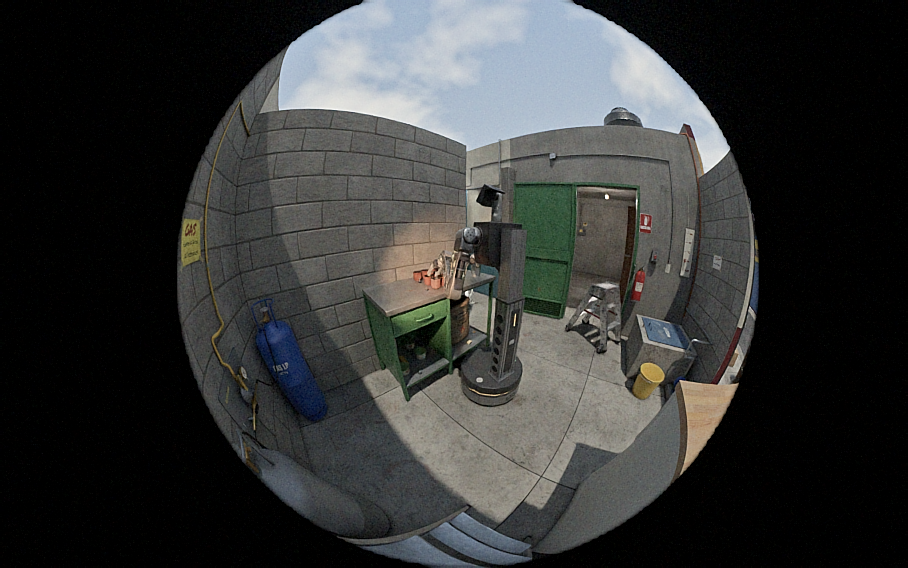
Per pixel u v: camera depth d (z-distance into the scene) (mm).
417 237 1645
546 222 2403
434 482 584
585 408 1034
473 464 726
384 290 1313
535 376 1507
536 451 774
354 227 1192
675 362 810
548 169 2290
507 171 2572
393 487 497
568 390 1270
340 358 1228
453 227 1955
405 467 659
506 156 2704
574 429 874
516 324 1127
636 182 1464
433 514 358
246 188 464
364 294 1294
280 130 503
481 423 1052
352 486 406
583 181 1988
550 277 2551
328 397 1053
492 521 315
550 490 462
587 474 485
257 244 639
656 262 1492
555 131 2010
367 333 1414
